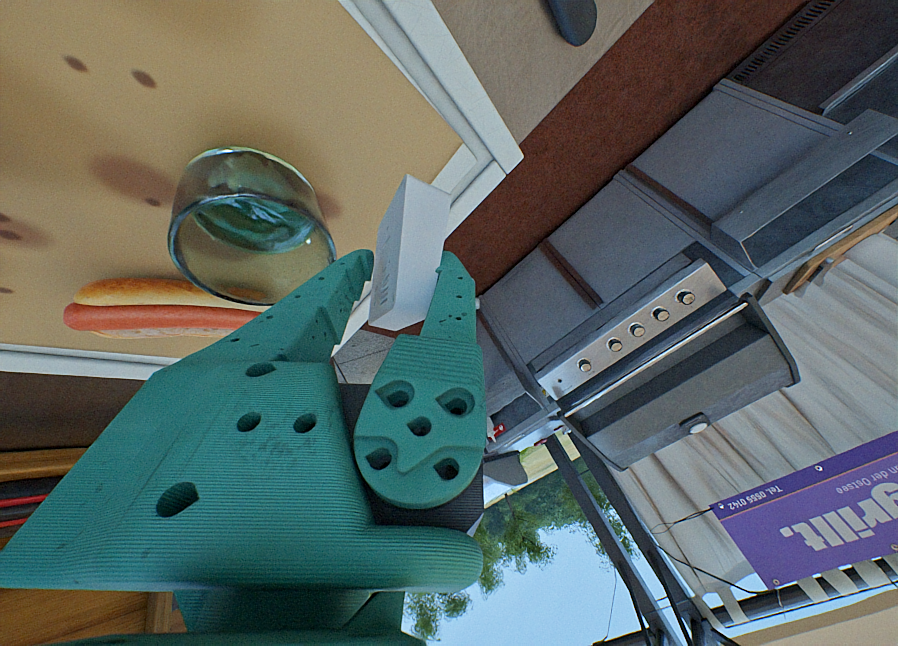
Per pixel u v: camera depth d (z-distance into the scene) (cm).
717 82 144.3
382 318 11.2
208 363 6.2
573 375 143.1
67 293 20.7
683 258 132.6
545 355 158.8
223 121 17.4
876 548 129.8
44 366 24.0
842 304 159.3
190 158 18.0
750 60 134.9
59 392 29.6
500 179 28.4
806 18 130.6
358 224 25.8
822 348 160.5
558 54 24.8
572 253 162.6
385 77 18.9
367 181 23.4
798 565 140.9
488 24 21.4
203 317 22.9
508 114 26.9
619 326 131.7
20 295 19.7
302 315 7.9
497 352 175.6
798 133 119.3
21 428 30.9
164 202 19.1
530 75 25.2
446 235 30.9
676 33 117.2
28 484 32.8
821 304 162.2
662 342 128.9
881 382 147.5
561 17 21.9
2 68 13.1
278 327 7.5
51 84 14.0
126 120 15.8
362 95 19.1
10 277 18.8
